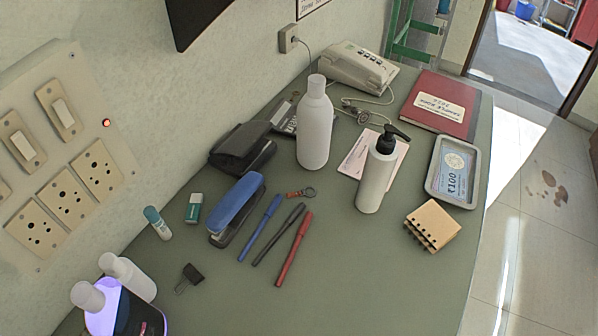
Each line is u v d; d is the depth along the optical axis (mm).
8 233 224
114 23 315
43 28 238
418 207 529
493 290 1103
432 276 438
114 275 337
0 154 199
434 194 526
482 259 1208
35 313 326
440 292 419
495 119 1893
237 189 494
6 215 218
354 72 780
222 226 447
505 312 1028
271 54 673
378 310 407
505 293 1086
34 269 262
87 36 290
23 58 227
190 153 557
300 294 428
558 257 1167
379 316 401
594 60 1515
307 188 563
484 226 1325
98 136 299
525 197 1431
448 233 466
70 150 271
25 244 242
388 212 524
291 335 386
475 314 1041
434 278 436
